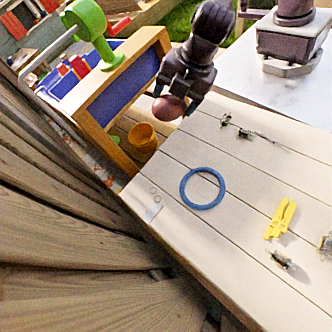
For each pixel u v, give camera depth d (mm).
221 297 711
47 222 287
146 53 638
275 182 448
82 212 485
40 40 3275
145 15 2322
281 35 554
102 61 574
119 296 243
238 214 452
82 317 162
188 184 564
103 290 284
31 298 173
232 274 383
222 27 222
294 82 598
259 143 526
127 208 1179
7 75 1422
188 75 303
